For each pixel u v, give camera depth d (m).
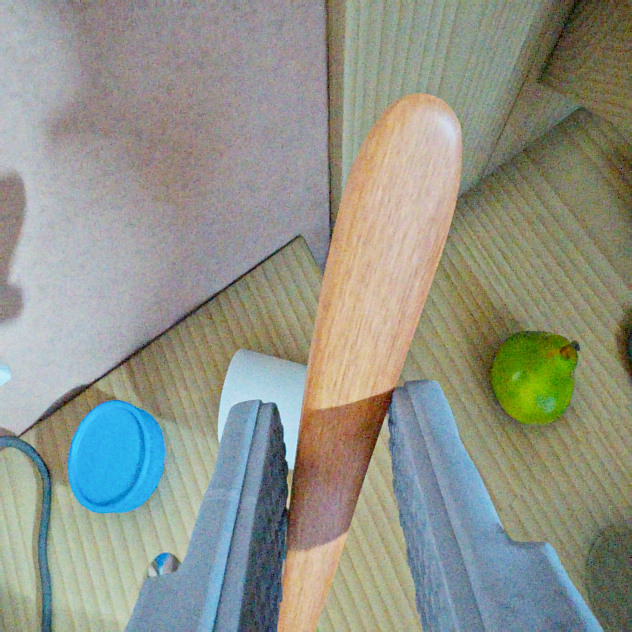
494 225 0.477
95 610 0.309
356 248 0.080
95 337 0.318
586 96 0.350
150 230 0.271
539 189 0.485
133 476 0.307
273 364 0.297
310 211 0.368
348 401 0.088
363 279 0.081
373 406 0.090
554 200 0.480
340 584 0.302
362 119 0.277
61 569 0.318
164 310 0.346
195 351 0.357
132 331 0.341
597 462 0.403
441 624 0.054
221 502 0.070
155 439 0.323
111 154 0.216
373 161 0.075
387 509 0.313
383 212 0.078
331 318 0.084
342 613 0.297
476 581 0.052
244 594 0.057
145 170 0.235
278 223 0.352
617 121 0.334
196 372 0.352
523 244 0.468
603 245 0.461
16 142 0.185
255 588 0.063
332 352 0.086
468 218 0.482
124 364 0.359
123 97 0.198
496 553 0.055
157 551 0.317
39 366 0.304
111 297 0.296
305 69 0.250
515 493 0.401
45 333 0.283
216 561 0.060
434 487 0.067
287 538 0.094
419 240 0.080
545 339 0.360
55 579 0.317
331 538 0.094
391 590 0.298
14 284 0.239
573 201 0.478
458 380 0.433
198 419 0.341
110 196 0.234
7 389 0.302
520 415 0.384
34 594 0.315
